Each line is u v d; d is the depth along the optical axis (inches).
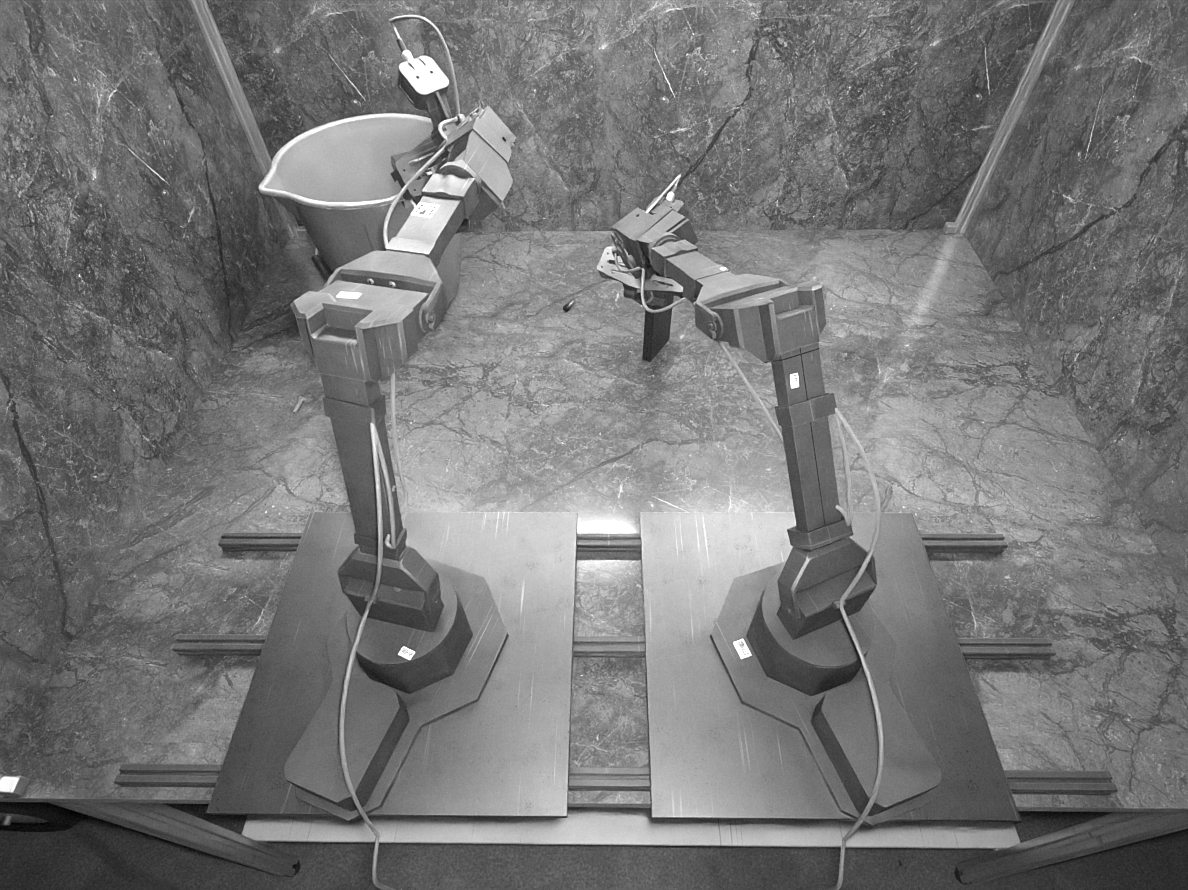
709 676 30.12
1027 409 41.75
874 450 39.79
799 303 24.22
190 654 32.03
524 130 48.78
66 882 53.10
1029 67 44.81
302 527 36.82
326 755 26.17
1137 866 52.80
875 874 52.70
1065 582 34.03
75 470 32.96
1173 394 34.19
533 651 30.98
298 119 48.33
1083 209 40.65
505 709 29.30
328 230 40.45
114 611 33.71
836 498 25.71
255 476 39.16
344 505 37.73
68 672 31.70
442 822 47.52
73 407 32.84
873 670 29.83
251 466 39.65
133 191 37.00
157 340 38.97
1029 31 43.37
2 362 28.98
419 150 31.40
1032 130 45.52
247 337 47.21
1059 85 42.80
